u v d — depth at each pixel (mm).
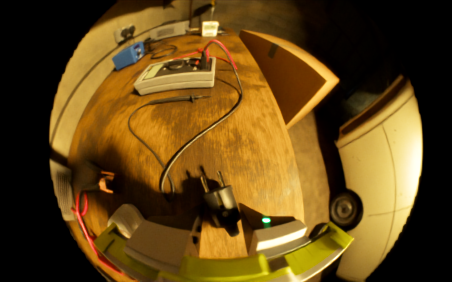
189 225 57
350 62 1521
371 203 357
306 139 1387
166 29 301
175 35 372
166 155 128
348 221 603
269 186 137
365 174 542
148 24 242
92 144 89
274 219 68
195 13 839
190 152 137
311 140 1405
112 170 94
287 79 632
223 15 999
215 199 88
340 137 1034
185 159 132
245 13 971
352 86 2545
